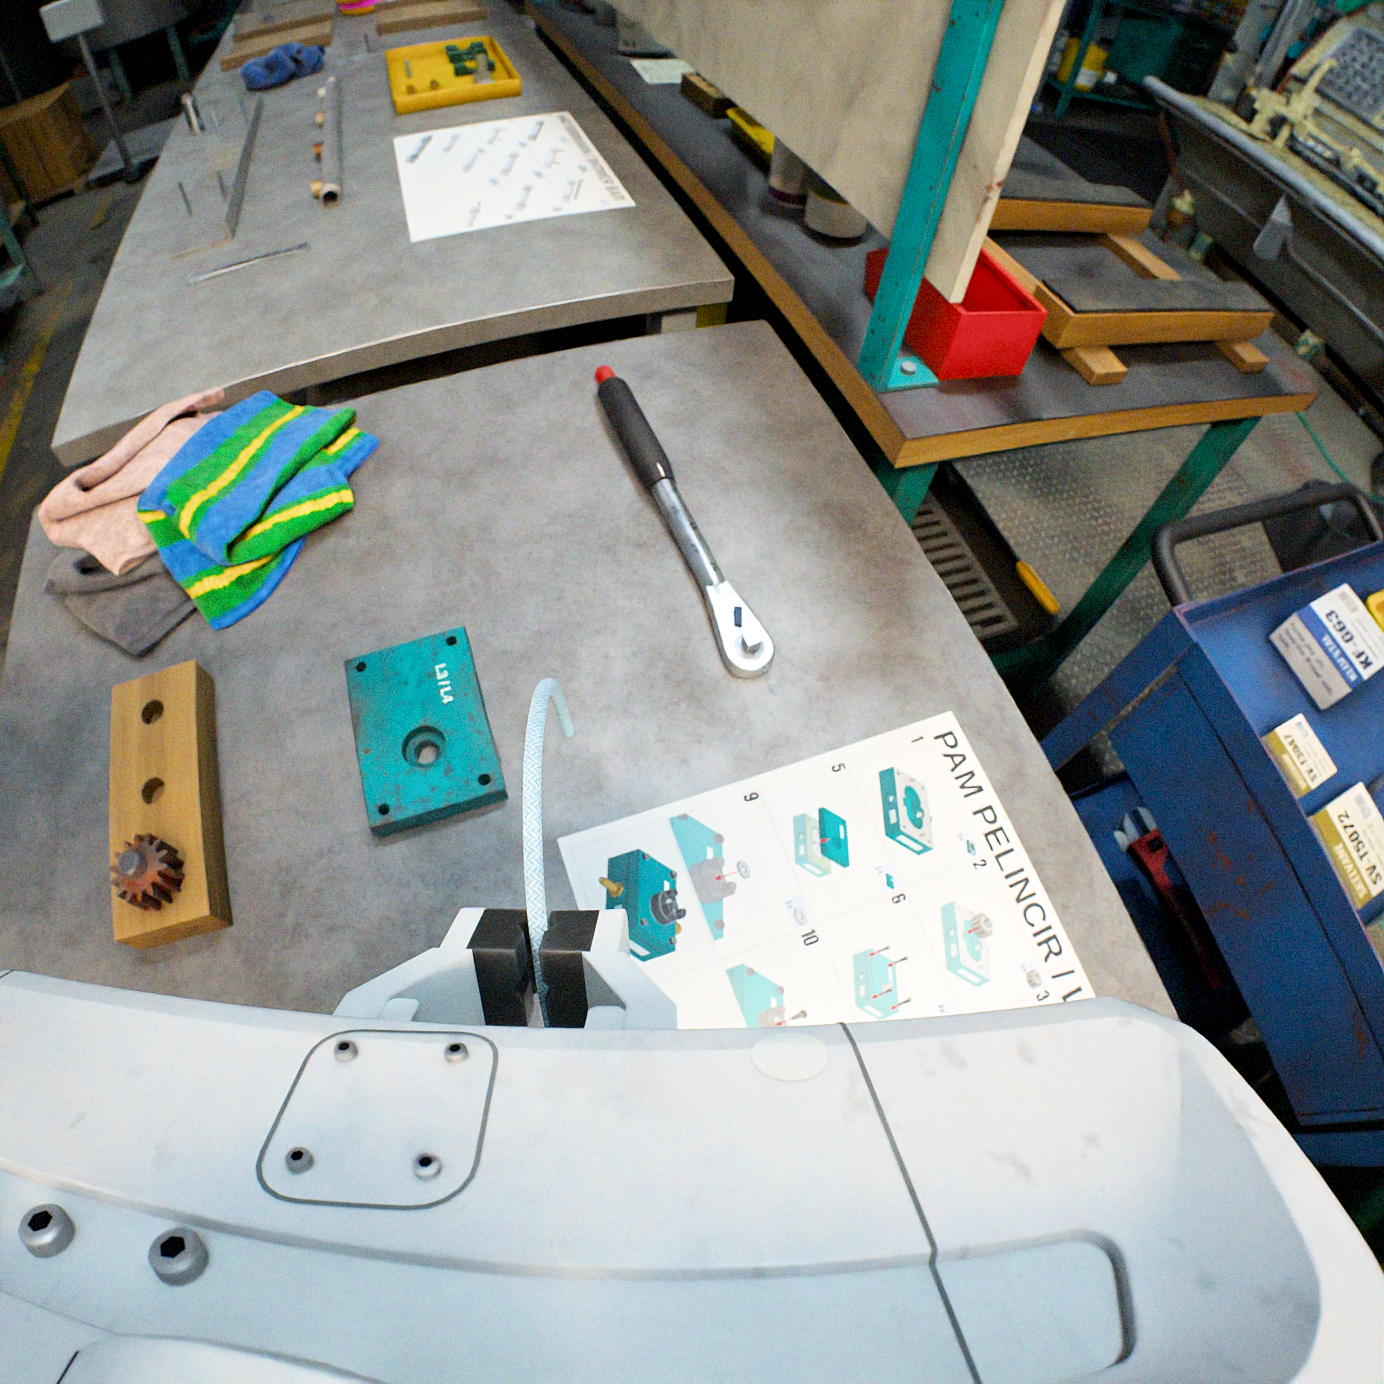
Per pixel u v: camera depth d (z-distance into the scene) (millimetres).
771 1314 57
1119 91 3480
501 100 937
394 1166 70
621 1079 85
